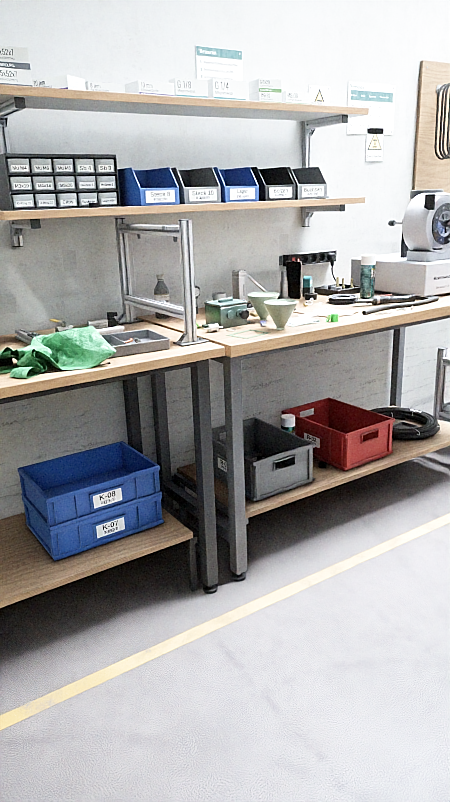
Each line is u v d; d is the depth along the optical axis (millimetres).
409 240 2665
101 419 2506
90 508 2028
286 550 2463
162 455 2621
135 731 1653
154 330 2199
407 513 2714
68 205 2124
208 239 2576
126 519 2109
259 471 2307
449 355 3225
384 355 3344
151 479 2136
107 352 1727
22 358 1692
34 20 2028
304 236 2849
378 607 2108
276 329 2144
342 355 3169
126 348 1842
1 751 1610
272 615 2085
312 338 2117
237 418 2085
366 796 1456
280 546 2492
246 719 1677
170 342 2005
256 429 2743
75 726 1676
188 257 1902
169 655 1920
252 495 2343
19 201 1945
